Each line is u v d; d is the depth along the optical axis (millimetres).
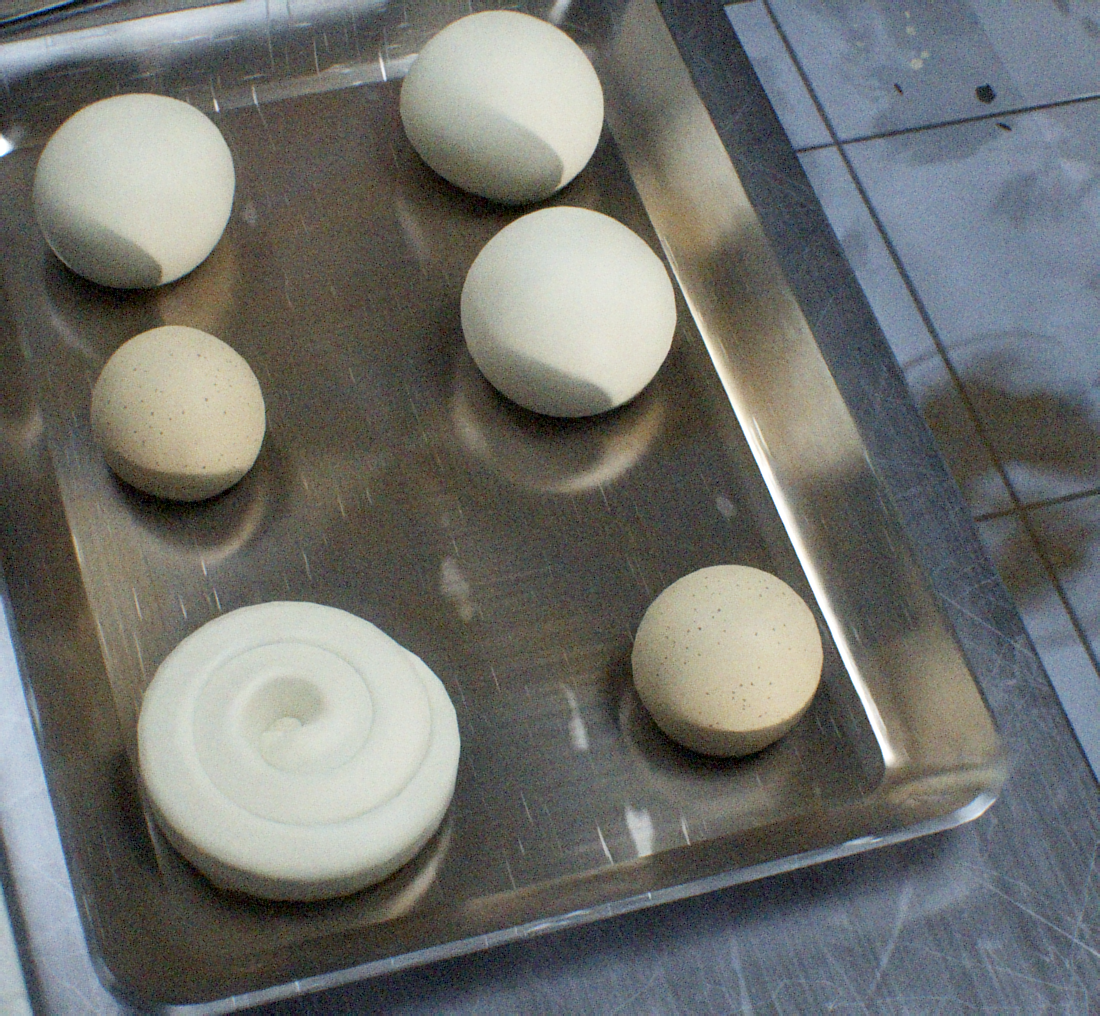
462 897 629
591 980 623
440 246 742
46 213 708
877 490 680
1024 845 652
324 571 678
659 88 765
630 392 703
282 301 727
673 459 707
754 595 642
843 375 731
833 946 632
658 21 770
